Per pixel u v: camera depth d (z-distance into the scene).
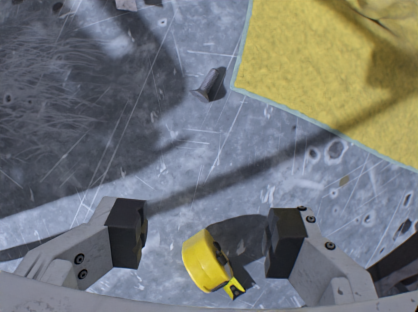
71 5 0.292
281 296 0.260
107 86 0.290
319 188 0.242
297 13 0.228
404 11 0.166
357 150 0.225
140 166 0.289
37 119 0.314
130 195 0.295
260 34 0.243
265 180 0.257
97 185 0.303
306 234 0.071
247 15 0.244
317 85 0.232
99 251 0.087
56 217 0.320
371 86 0.212
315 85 0.232
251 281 0.268
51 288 0.057
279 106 0.245
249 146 0.259
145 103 0.282
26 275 0.069
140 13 0.274
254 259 0.266
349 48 0.215
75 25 0.293
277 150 0.252
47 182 0.318
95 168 0.302
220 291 0.278
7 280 0.059
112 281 0.310
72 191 0.311
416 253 0.766
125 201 0.097
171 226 0.287
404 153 0.203
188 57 0.266
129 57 0.281
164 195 0.286
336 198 0.236
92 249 0.085
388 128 0.209
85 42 0.292
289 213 0.080
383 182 0.217
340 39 0.217
